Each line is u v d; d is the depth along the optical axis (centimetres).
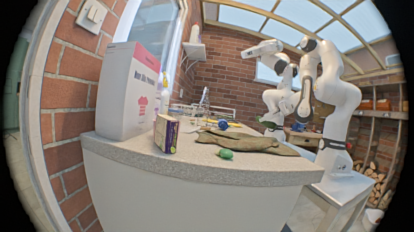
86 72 24.9
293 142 154.3
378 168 74.9
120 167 25.7
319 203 24.5
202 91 209.6
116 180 26.0
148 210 26.1
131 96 29.8
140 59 30.3
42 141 13.4
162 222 26.2
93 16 19.5
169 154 26.6
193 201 25.4
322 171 23.2
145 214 26.3
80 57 21.5
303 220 89.6
